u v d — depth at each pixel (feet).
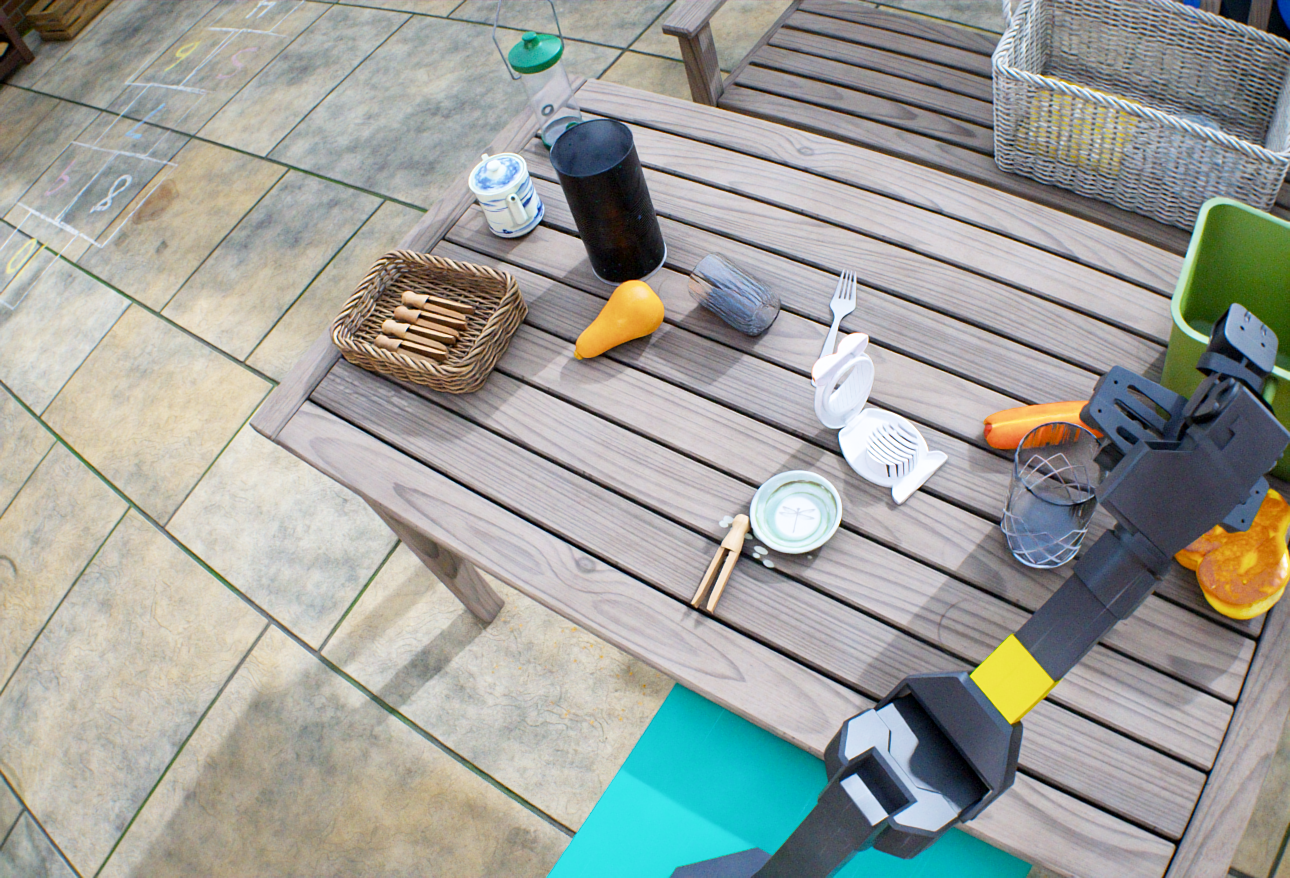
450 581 5.586
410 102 9.300
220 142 9.844
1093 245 3.747
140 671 6.530
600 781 5.475
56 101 11.866
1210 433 1.648
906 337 3.714
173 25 11.979
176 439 7.636
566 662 5.909
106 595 6.964
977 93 5.680
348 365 4.272
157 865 5.694
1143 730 2.751
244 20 11.370
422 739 5.835
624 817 3.235
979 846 2.912
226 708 6.226
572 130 3.784
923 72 5.872
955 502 3.331
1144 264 3.645
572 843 3.222
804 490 3.437
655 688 5.702
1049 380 3.478
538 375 4.001
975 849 2.911
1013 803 2.749
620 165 3.620
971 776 1.942
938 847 2.945
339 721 6.011
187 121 10.317
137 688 6.459
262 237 8.729
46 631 6.920
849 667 3.106
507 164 4.262
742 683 3.158
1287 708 2.641
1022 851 2.662
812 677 3.118
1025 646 1.884
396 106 9.322
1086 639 1.802
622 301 3.834
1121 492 1.724
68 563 7.229
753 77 6.154
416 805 5.614
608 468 3.700
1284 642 2.754
